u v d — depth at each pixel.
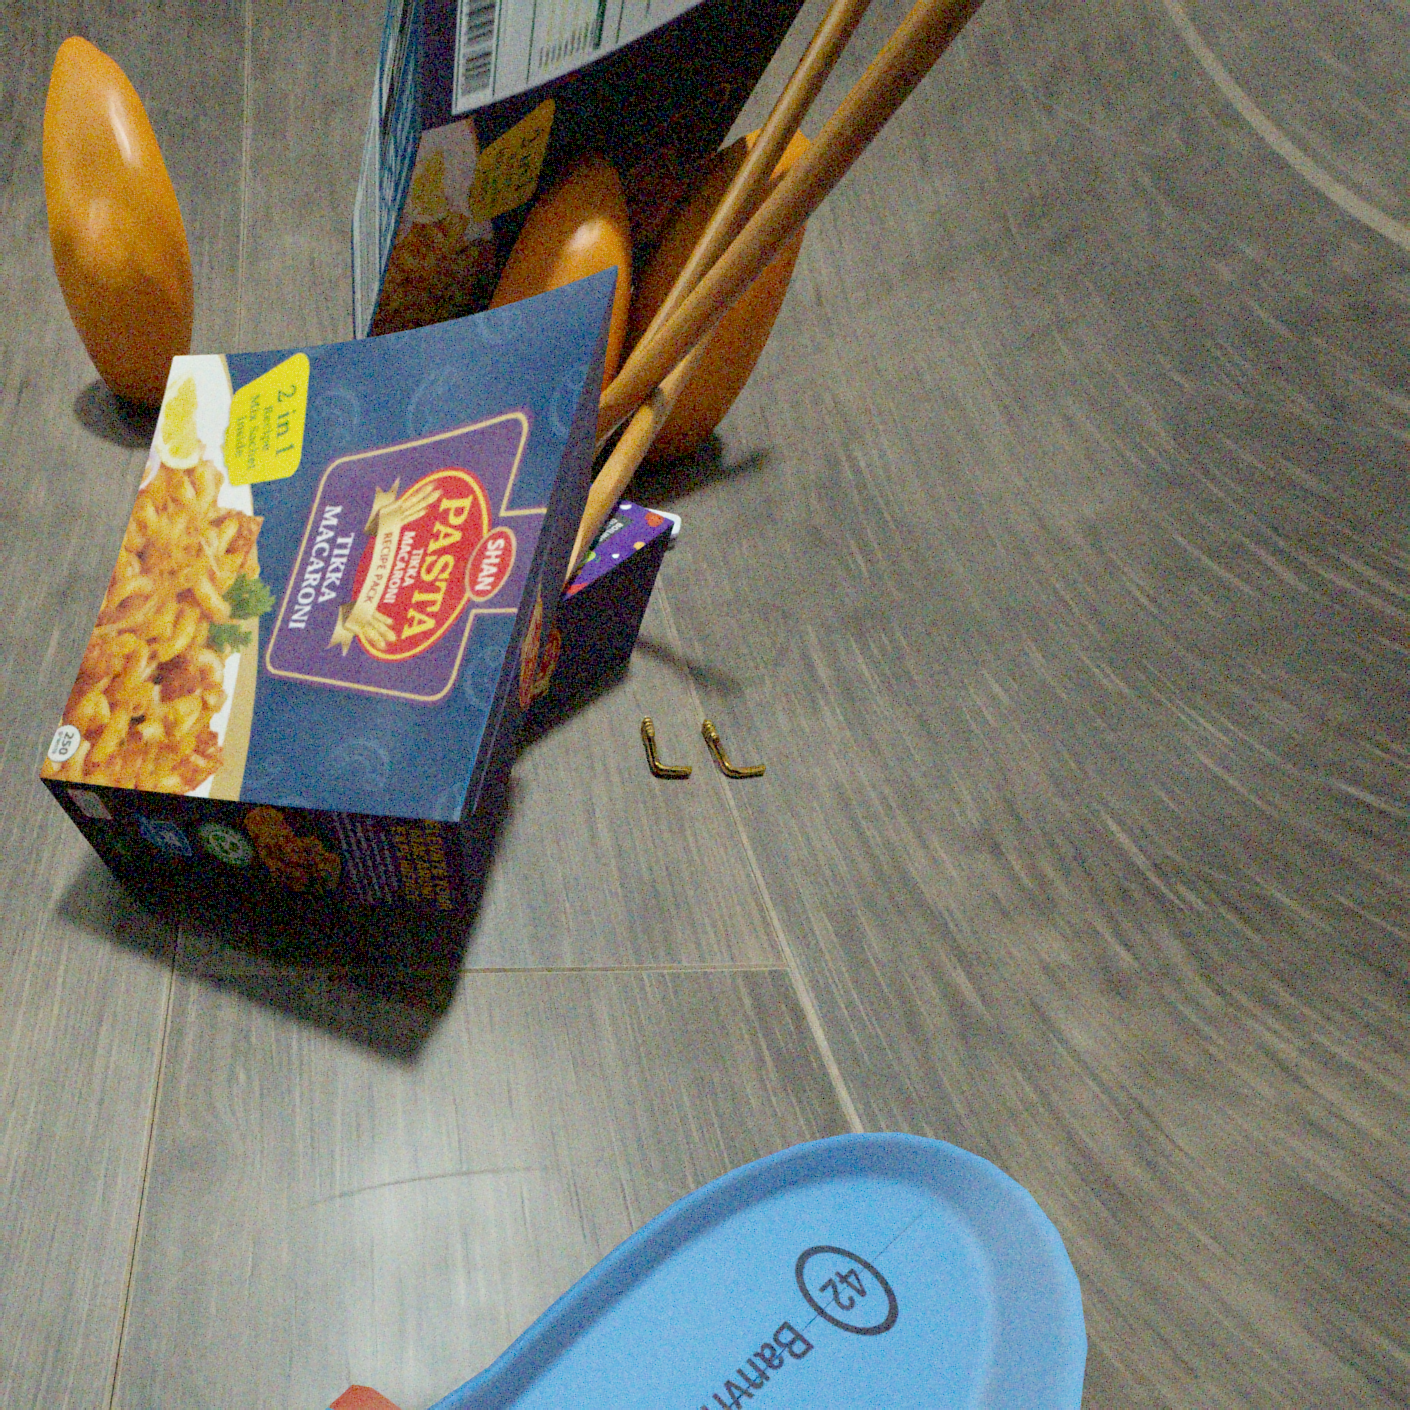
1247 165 0.410
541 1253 0.194
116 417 0.419
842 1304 0.158
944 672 0.308
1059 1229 0.199
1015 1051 0.225
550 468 0.208
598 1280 0.157
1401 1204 0.203
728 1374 0.153
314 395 0.239
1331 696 0.280
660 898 0.257
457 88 0.320
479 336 0.225
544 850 0.269
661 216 0.391
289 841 0.216
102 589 0.349
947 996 0.235
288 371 0.244
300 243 0.504
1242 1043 0.224
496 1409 0.150
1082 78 0.464
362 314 0.410
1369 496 0.317
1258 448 0.338
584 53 0.324
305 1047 0.227
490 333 0.224
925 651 0.315
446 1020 0.232
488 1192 0.203
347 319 0.471
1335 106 0.413
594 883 0.261
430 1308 0.187
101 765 0.225
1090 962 0.239
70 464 0.397
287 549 0.228
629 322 0.371
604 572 0.281
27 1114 0.215
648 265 0.367
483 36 0.319
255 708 0.215
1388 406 0.335
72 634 0.333
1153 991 0.233
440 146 0.326
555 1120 0.214
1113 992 0.234
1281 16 0.446
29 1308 0.187
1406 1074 0.218
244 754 0.212
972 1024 0.230
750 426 0.401
